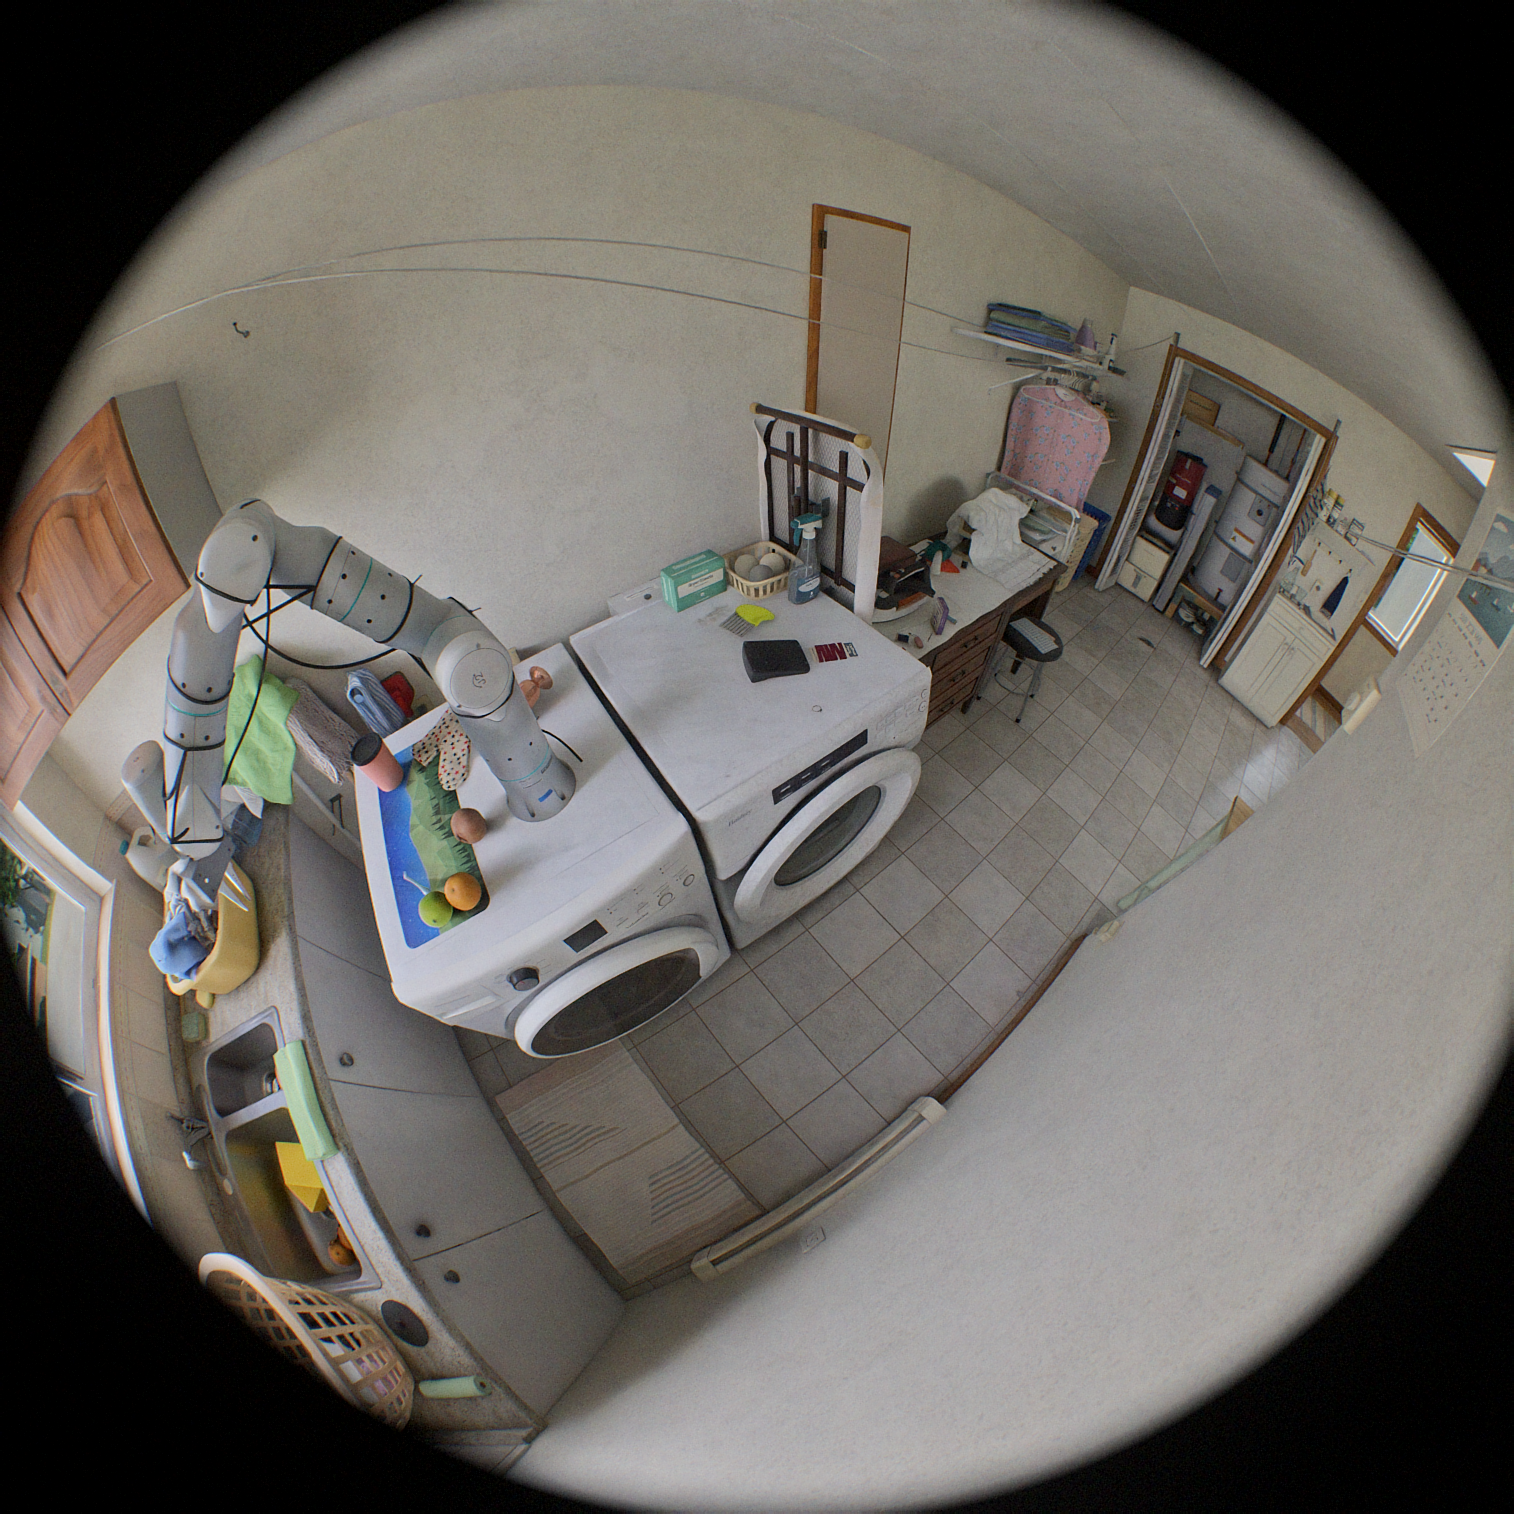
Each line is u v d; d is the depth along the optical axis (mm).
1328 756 571
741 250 859
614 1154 1121
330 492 673
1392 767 325
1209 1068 373
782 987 1555
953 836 1946
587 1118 1196
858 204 868
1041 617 2266
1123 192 562
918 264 1133
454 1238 479
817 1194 962
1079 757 2217
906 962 1609
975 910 1730
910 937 1671
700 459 1281
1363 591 1480
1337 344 576
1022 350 1723
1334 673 2491
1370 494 1157
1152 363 2052
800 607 1339
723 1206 1026
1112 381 2388
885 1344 259
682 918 1084
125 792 452
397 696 1058
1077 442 1838
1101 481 2946
